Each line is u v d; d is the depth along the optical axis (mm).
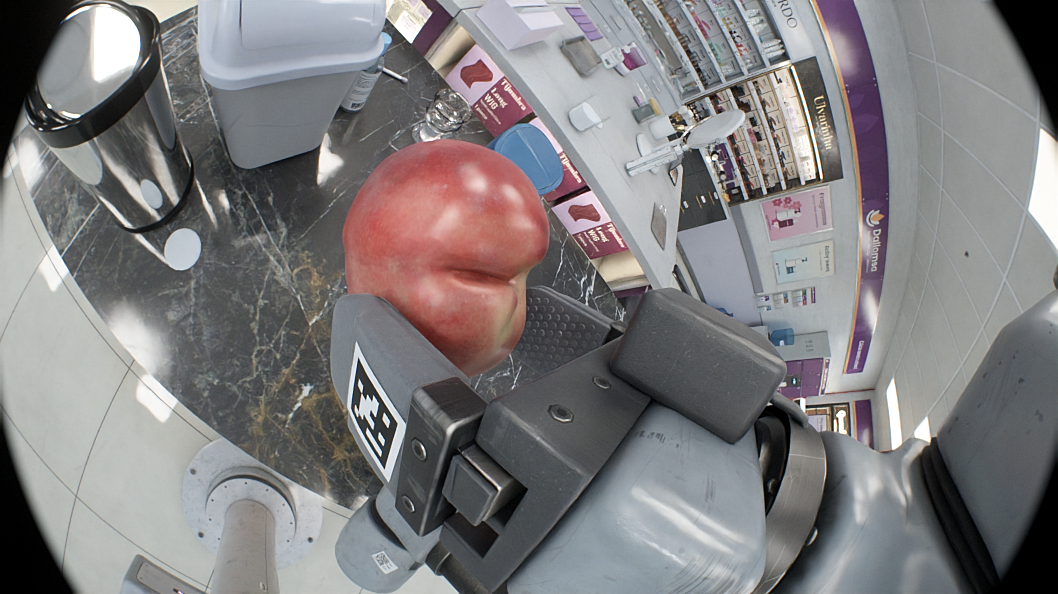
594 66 811
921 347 1889
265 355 301
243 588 252
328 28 169
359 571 181
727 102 2201
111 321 142
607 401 57
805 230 2728
